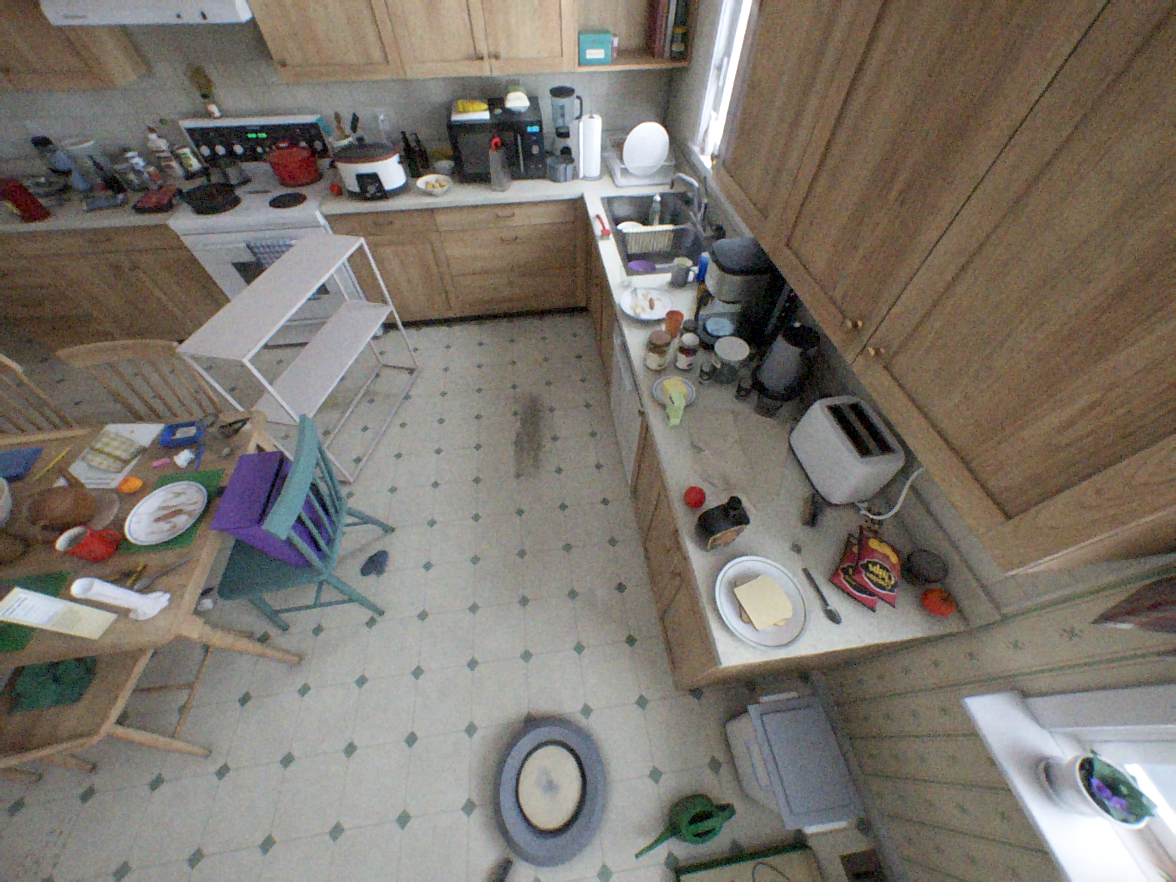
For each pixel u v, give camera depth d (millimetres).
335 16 1973
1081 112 489
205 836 1469
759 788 1336
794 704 1320
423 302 2903
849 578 1041
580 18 2303
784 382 1395
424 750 1604
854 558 1068
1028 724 892
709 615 1030
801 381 1304
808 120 939
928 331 713
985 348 625
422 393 2711
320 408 2638
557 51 2168
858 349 862
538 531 2134
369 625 1872
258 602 1656
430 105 2517
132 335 2819
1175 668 691
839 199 881
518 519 2175
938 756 1166
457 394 2704
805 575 1088
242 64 2280
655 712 1671
